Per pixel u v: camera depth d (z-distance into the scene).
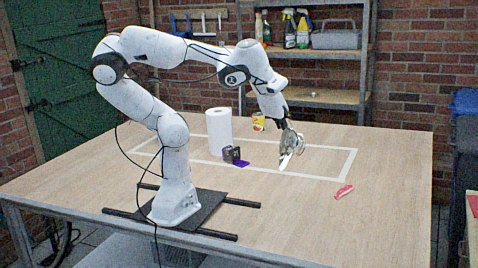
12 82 2.729
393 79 3.017
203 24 3.466
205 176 1.905
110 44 1.272
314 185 1.757
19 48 2.766
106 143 2.391
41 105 2.949
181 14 3.575
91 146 2.361
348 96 3.017
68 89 3.151
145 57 1.257
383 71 3.033
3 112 2.695
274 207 1.612
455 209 2.075
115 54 1.231
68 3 3.092
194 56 1.390
